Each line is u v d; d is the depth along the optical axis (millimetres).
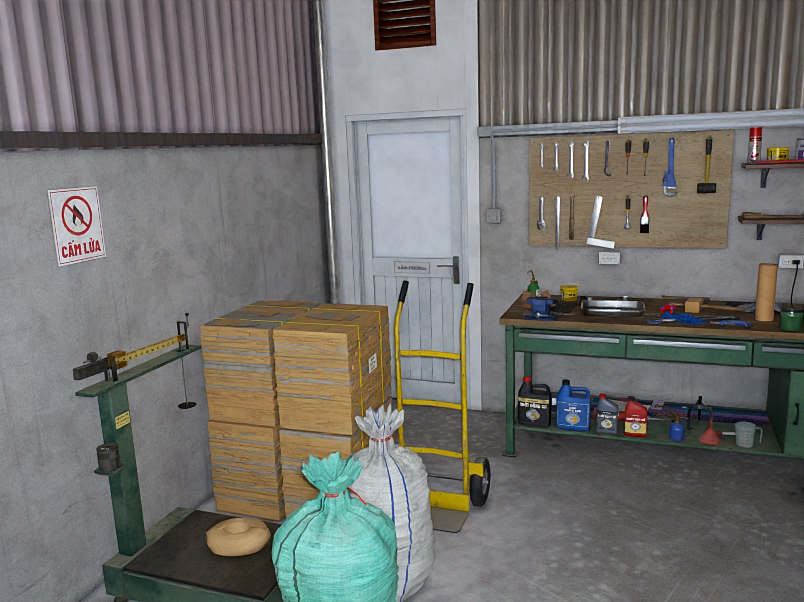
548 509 3559
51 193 2735
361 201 4953
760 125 3844
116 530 2937
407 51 4548
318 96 4743
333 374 3257
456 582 2993
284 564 2313
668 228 4217
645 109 4140
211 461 3818
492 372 4830
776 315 3828
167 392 3446
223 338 3423
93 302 2968
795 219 3809
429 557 2873
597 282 4451
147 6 3236
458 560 3151
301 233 4673
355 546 2286
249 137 3945
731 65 3938
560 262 4505
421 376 5105
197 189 3602
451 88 4502
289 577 2310
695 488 3715
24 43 2627
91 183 2929
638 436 3919
